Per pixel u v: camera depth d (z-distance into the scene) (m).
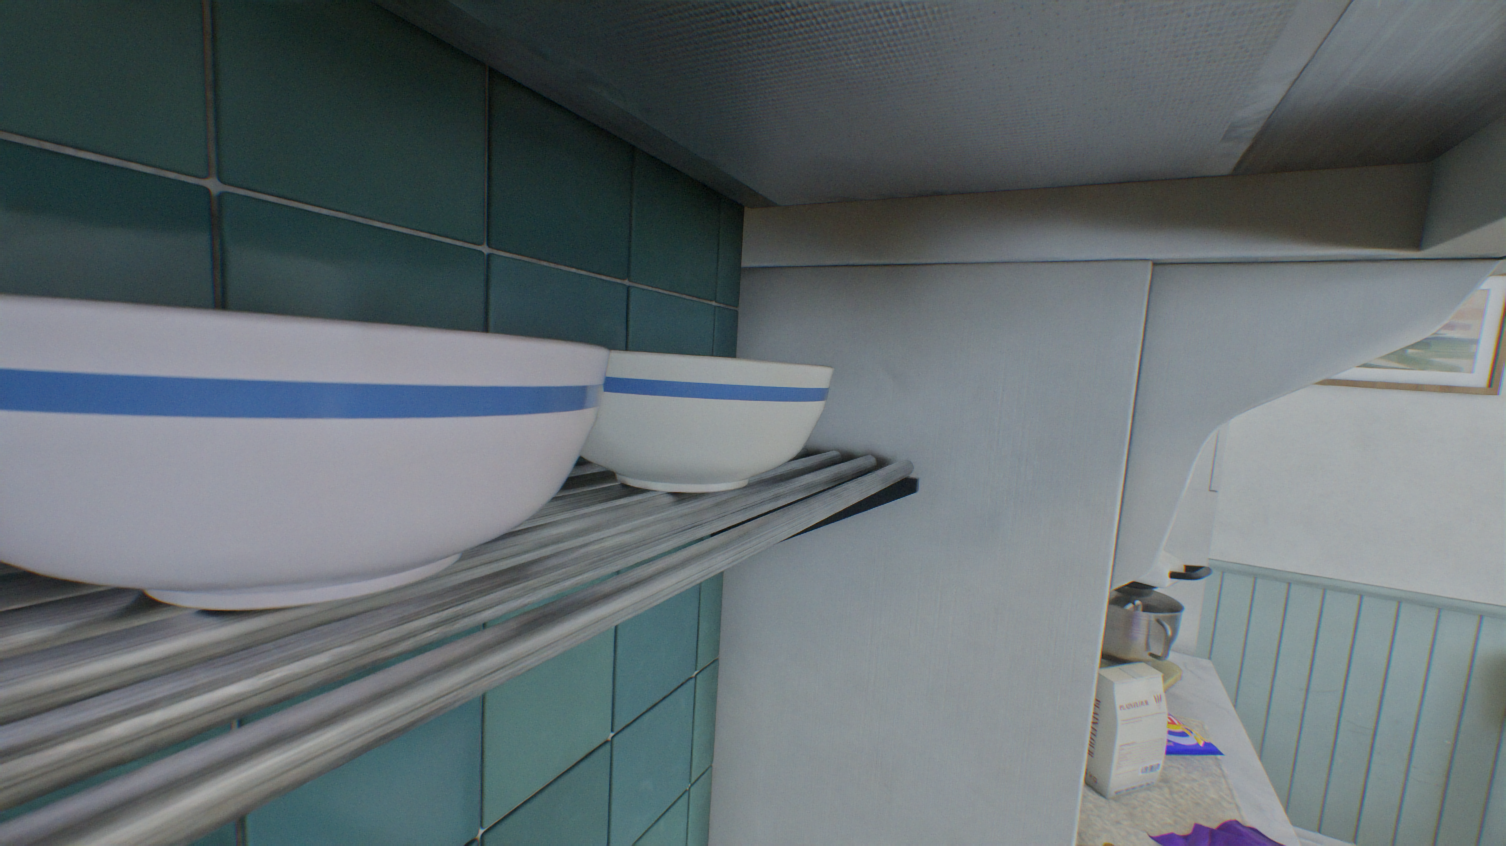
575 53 0.246
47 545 0.095
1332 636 1.954
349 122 0.230
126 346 0.085
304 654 0.114
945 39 0.218
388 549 0.117
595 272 0.353
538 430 0.130
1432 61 0.222
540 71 0.275
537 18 0.222
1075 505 0.401
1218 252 0.357
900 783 0.471
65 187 0.168
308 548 0.107
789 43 0.228
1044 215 0.397
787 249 0.481
